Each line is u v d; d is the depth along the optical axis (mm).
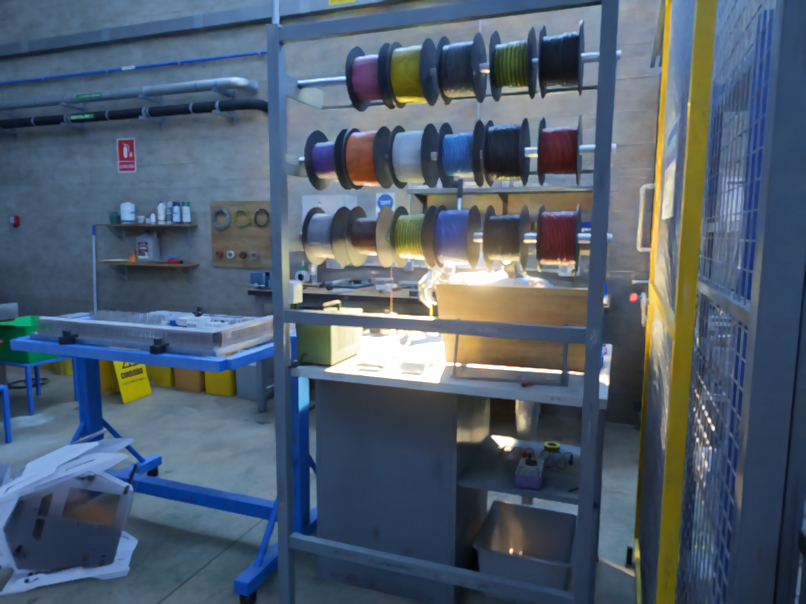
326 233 1810
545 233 1578
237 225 4889
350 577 2166
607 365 1919
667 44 2115
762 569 817
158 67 5034
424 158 1673
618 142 3821
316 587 2156
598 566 2303
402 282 4203
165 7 4937
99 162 5390
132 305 5451
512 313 1735
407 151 1685
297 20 4524
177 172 5092
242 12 4601
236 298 5028
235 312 5049
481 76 1674
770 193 762
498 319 1761
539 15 3901
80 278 5642
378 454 2064
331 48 4452
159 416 4112
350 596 2104
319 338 1864
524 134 1605
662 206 2005
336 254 1818
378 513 2092
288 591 1924
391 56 1679
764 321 781
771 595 817
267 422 3998
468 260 1664
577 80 1544
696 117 1126
